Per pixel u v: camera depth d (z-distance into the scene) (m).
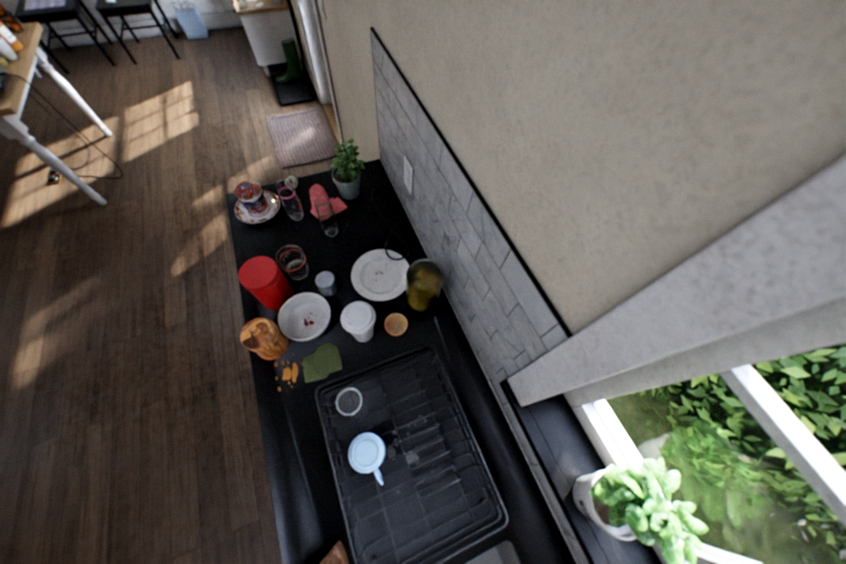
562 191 0.415
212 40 3.404
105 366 1.737
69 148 2.518
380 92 1.031
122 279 1.993
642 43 0.272
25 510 1.422
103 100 2.825
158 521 1.428
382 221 1.172
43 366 1.719
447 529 0.736
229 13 3.455
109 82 2.955
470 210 0.675
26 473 1.487
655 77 0.270
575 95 0.350
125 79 2.991
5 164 2.401
